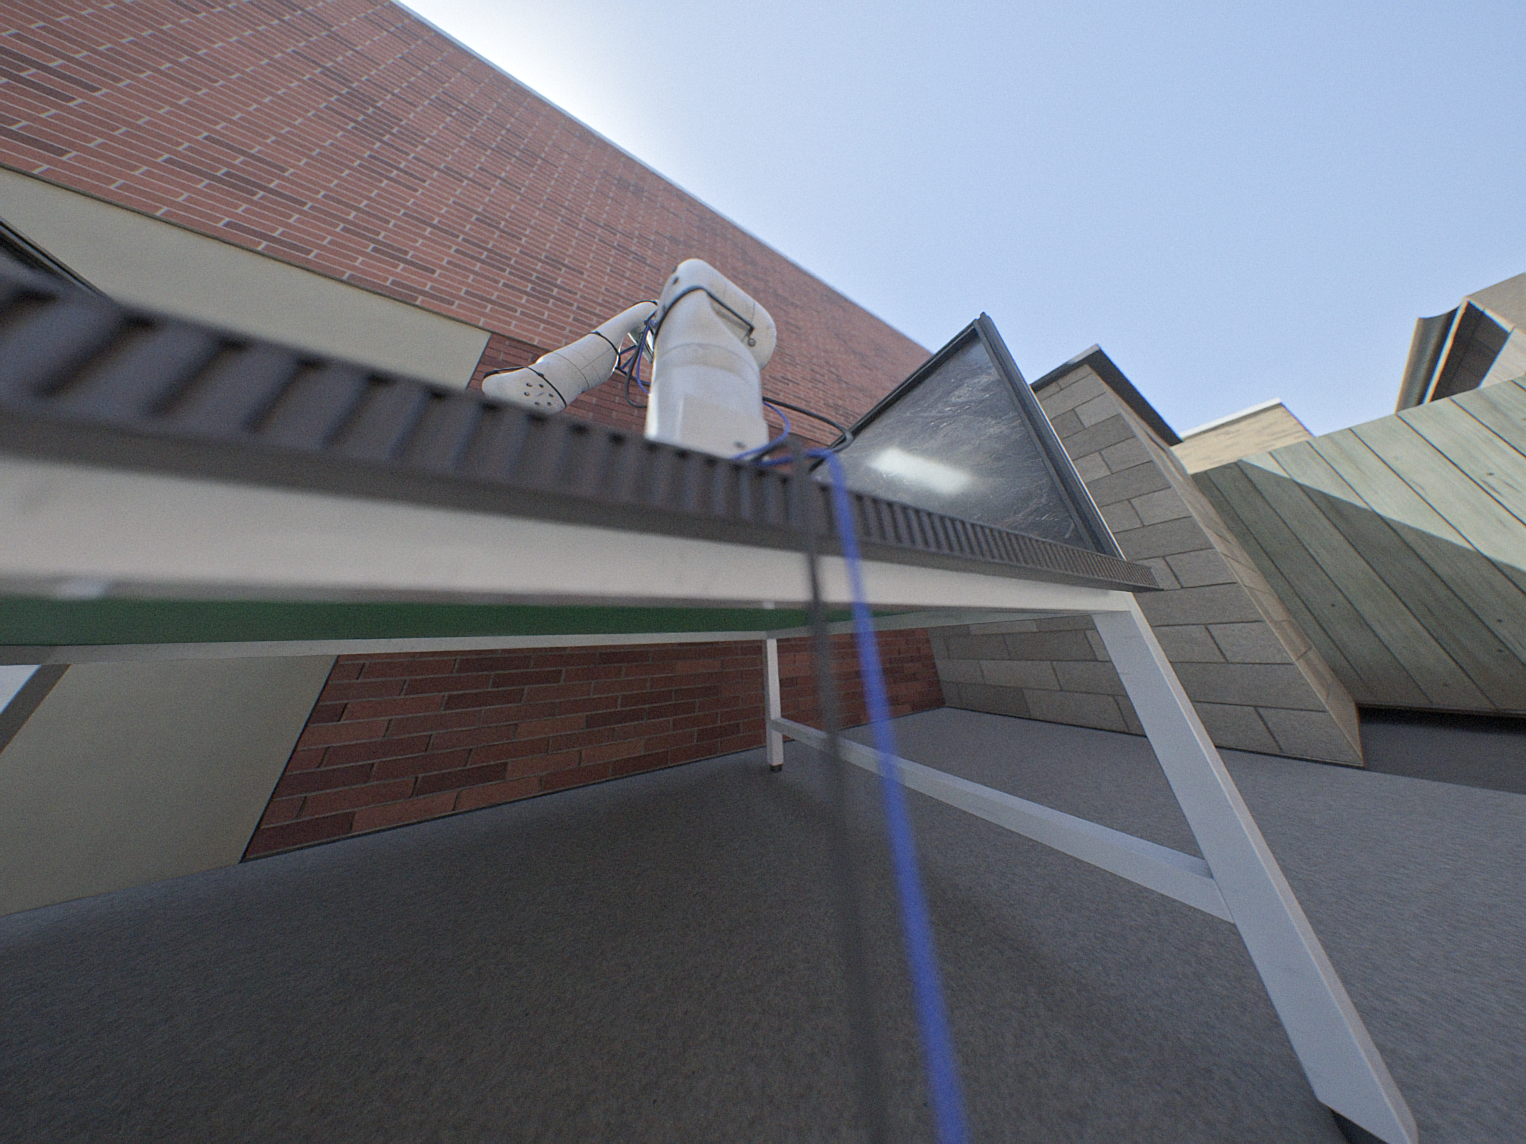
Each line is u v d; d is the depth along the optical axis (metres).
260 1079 0.374
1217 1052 0.360
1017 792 0.971
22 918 0.642
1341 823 0.755
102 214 1.125
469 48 2.439
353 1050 0.398
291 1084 0.369
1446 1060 0.346
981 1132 0.310
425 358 1.457
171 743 0.816
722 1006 0.429
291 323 1.267
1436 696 1.688
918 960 0.070
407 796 0.959
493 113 2.270
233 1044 0.410
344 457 0.082
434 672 1.086
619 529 0.135
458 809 0.996
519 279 1.840
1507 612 1.584
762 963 0.484
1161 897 0.570
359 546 0.105
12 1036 0.431
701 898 0.615
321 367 0.090
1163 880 0.400
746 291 3.030
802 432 2.603
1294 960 0.324
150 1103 0.358
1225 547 1.659
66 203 1.093
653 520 0.127
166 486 0.091
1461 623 1.664
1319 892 0.566
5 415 0.063
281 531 0.098
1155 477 1.520
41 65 1.180
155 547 0.086
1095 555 0.356
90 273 1.058
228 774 0.837
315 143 1.566
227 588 0.099
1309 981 0.316
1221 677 1.281
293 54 1.691
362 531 0.107
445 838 0.861
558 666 1.254
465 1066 0.378
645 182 2.901
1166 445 2.579
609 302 2.114
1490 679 1.593
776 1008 0.423
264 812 0.846
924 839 0.765
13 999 0.481
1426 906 0.530
